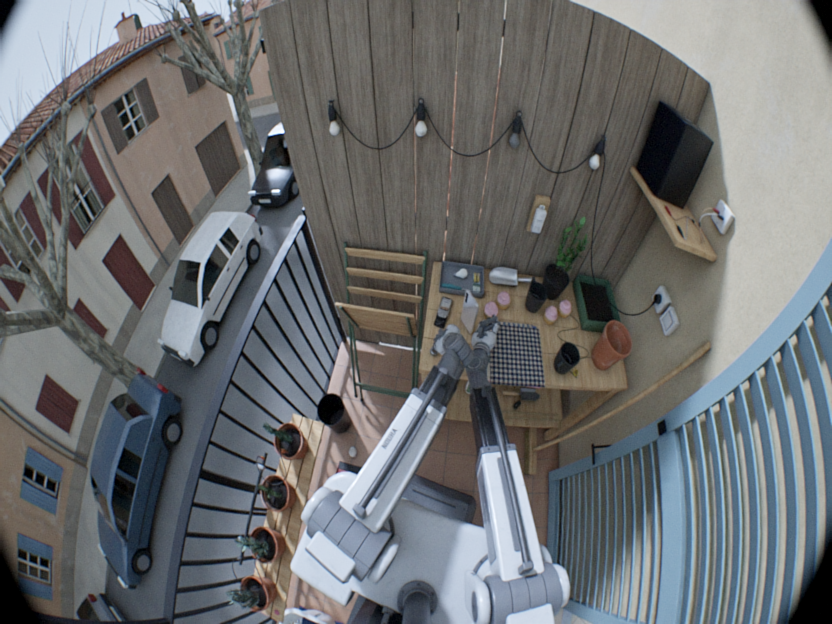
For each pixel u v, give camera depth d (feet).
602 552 2.451
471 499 3.987
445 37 2.016
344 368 6.180
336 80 2.481
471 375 2.567
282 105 2.688
